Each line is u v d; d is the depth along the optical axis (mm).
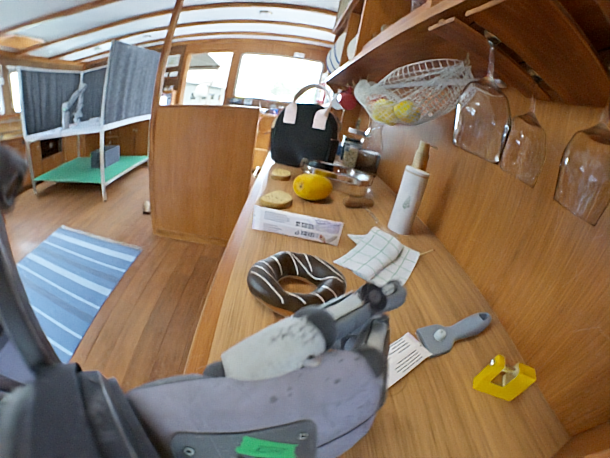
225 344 217
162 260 1555
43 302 779
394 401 182
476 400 169
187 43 2839
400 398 185
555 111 180
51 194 1897
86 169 2263
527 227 267
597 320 110
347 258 394
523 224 277
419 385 199
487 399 167
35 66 1405
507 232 316
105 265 1307
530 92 206
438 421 154
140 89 2150
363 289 99
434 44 276
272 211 405
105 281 1188
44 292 838
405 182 484
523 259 269
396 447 134
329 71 1176
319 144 780
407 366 209
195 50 2945
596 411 75
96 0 797
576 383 109
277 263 304
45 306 768
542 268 223
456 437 132
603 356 90
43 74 1301
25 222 1267
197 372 180
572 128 155
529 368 149
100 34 1501
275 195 543
